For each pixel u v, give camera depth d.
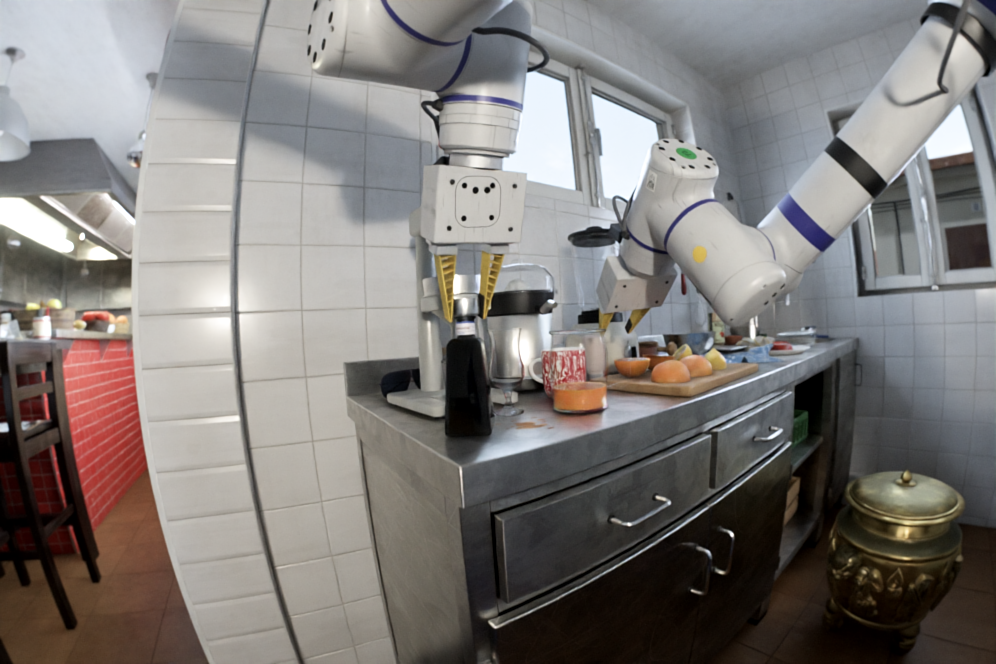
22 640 0.604
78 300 3.750
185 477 0.618
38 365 1.056
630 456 0.584
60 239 2.407
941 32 0.235
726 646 0.931
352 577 0.880
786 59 1.653
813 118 1.632
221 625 0.614
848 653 0.731
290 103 0.822
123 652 0.763
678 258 0.490
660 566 0.606
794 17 1.315
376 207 0.950
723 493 0.738
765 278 0.396
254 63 0.765
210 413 0.656
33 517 0.757
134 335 0.576
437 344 0.778
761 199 1.971
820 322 1.748
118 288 4.092
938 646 0.591
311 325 0.863
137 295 0.579
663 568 0.612
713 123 1.945
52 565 0.779
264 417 0.797
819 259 1.728
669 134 1.829
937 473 1.204
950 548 0.591
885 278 1.500
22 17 0.698
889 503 0.738
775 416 0.878
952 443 1.157
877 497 0.783
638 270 0.603
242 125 0.728
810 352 1.146
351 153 0.912
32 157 1.433
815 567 1.192
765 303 0.441
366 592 0.896
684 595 0.659
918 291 1.386
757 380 0.785
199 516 0.626
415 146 1.006
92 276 3.866
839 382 1.323
